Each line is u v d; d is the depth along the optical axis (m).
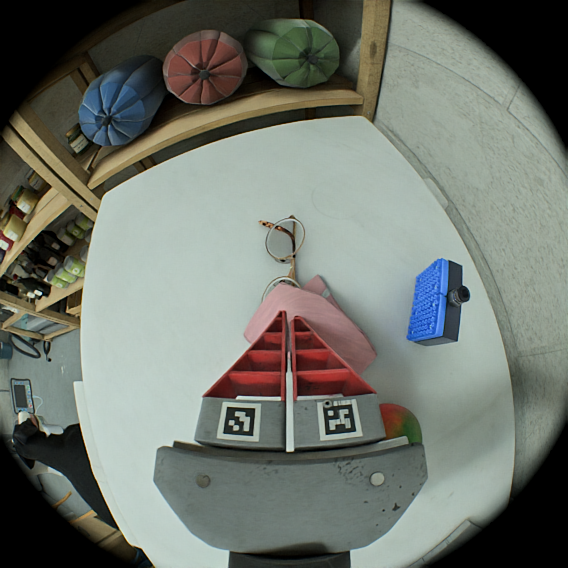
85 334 0.220
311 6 0.256
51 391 1.003
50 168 0.242
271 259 0.226
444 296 0.149
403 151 0.356
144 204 0.284
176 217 0.263
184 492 0.050
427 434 0.147
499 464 0.105
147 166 0.702
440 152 0.259
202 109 0.367
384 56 0.234
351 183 0.253
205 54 0.222
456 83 0.145
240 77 0.296
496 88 0.090
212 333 0.206
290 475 0.058
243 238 0.238
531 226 0.138
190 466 0.060
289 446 0.162
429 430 0.148
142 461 0.160
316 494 0.051
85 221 0.707
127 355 0.205
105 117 0.239
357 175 0.257
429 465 0.133
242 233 0.241
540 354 0.138
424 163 0.312
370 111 0.365
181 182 0.288
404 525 0.107
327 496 0.050
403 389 0.168
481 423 0.136
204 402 0.087
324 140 0.290
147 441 0.169
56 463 0.326
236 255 0.232
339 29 0.274
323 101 0.338
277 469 0.060
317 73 0.288
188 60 0.223
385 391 0.170
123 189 0.311
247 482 0.056
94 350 0.211
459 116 0.180
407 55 0.186
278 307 0.163
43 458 0.288
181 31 0.286
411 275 0.204
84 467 0.418
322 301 0.156
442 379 0.164
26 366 1.101
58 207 0.340
